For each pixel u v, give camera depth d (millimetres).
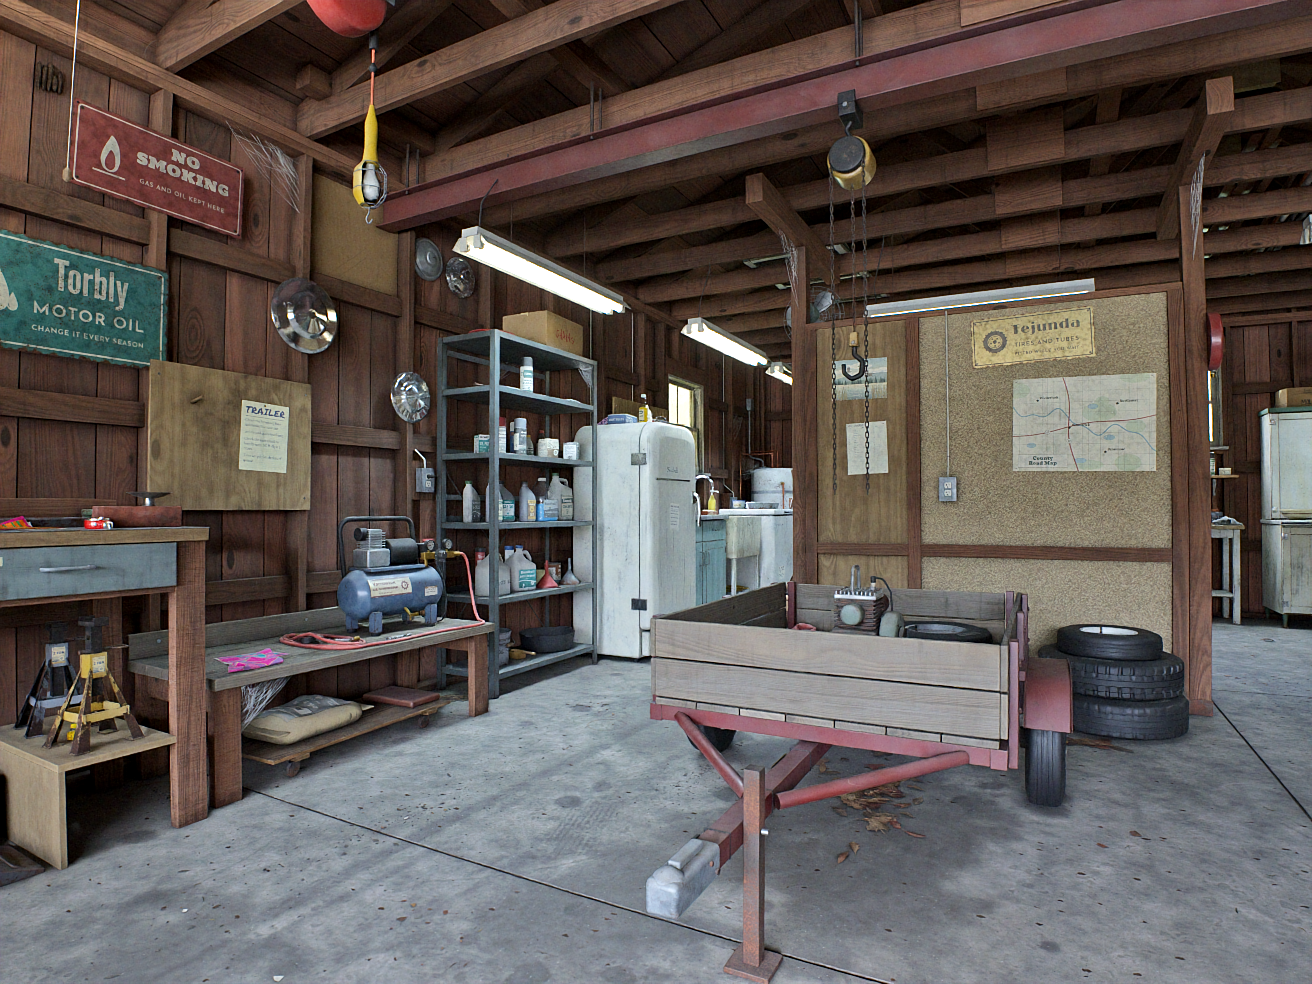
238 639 2841
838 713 1948
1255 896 1689
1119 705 2879
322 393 3325
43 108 2338
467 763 2698
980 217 4085
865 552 3929
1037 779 2147
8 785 1980
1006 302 3624
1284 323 5977
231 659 2526
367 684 3526
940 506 3766
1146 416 3332
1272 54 2490
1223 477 5966
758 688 2057
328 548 3347
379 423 3612
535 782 2513
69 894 1708
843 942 1564
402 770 2618
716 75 2872
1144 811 2207
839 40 2636
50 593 1813
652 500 4445
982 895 1746
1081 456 3460
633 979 1442
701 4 3328
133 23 2564
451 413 4056
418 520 3833
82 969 1422
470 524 3712
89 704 1973
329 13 1931
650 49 3506
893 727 1891
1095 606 3422
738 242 4790
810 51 2688
